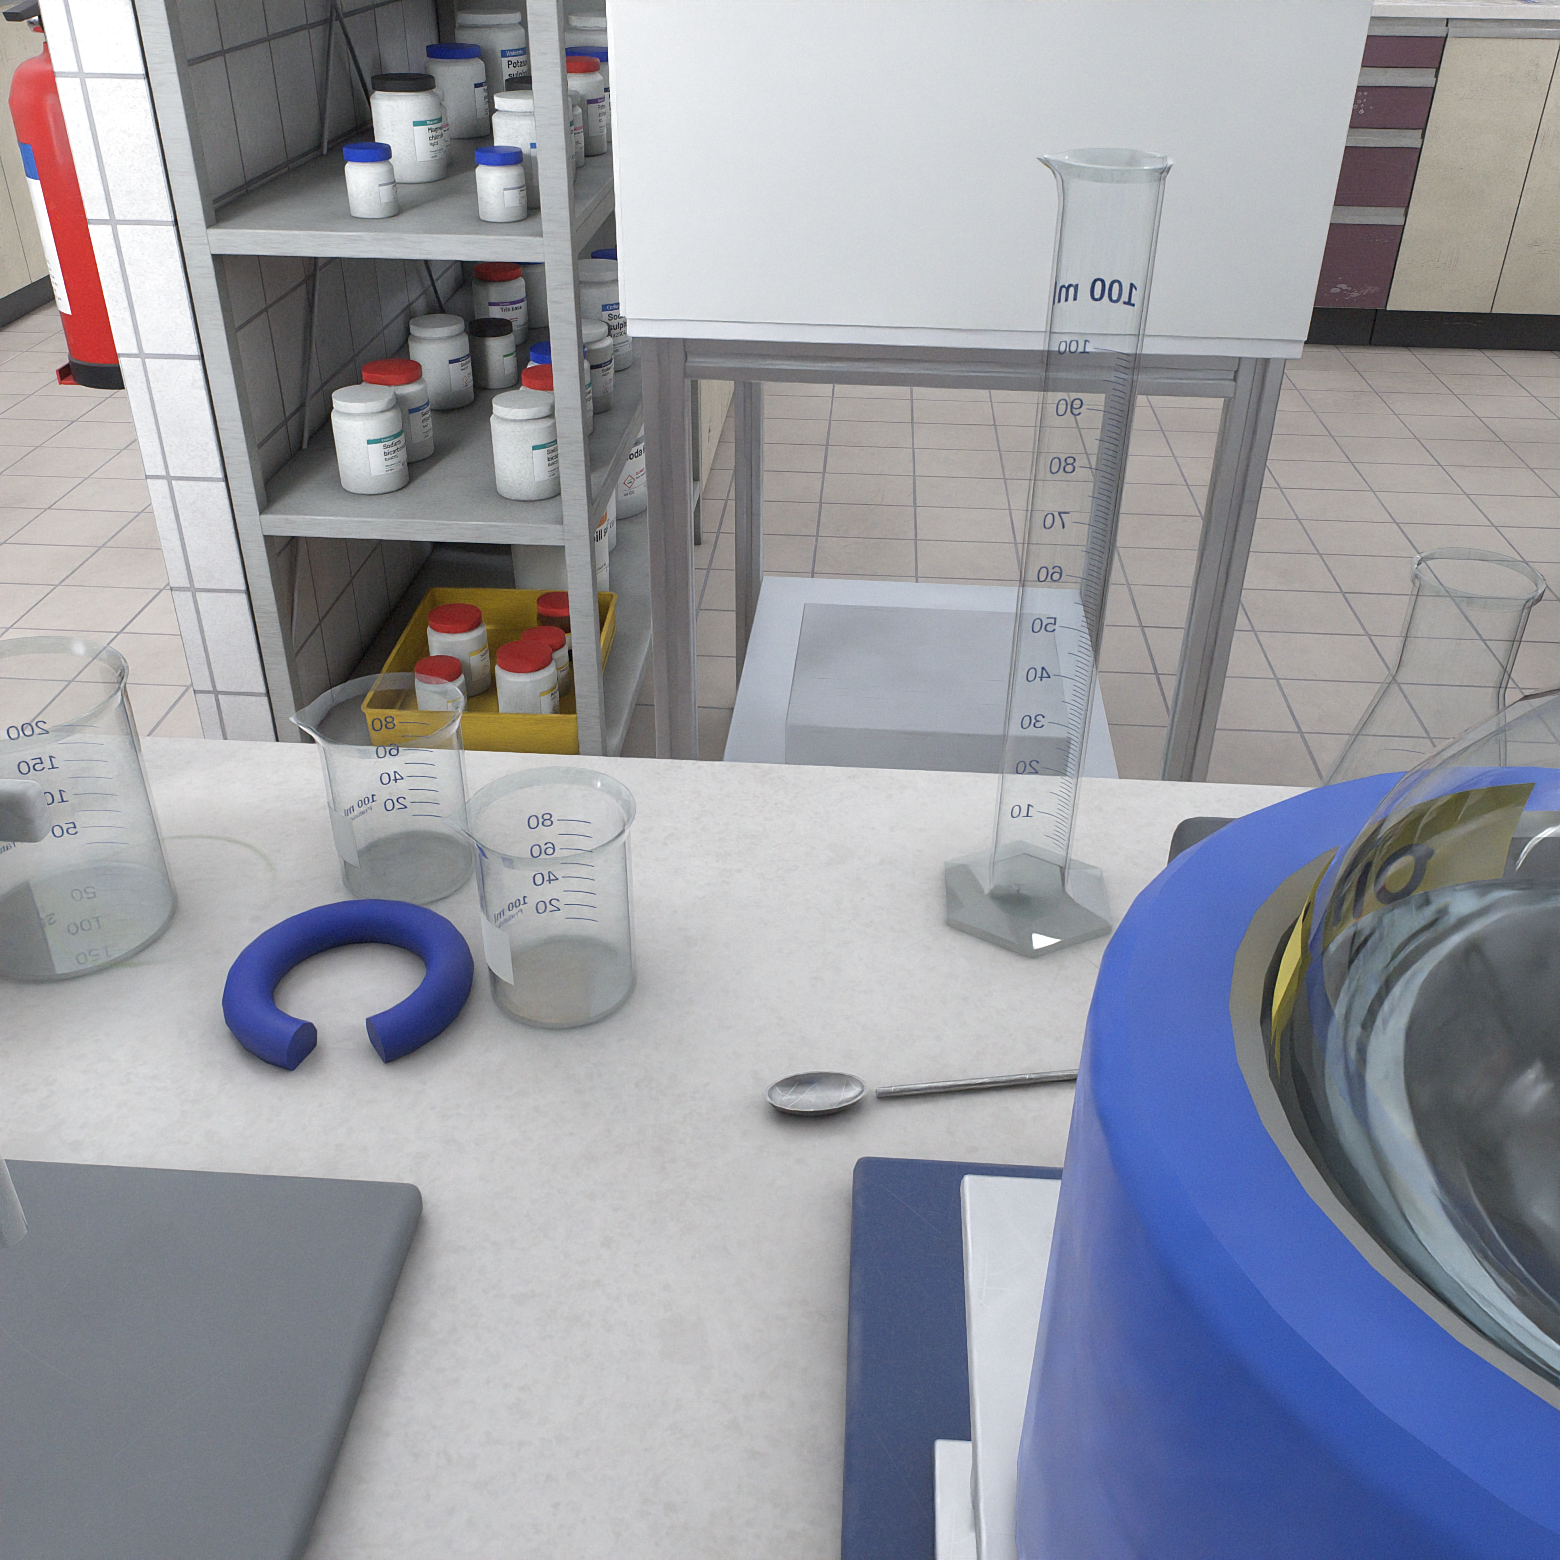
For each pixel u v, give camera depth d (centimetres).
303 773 61.8
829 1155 44.0
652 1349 38.3
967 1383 36.2
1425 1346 14.1
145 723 243.7
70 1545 32.5
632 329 136.2
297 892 54.8
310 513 184.9
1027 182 126.2
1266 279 128.7
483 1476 35.3
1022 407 386.4
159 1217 40.3
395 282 243.4
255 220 170.3
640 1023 48.9
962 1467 33.8
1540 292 420.1
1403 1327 14.3
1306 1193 15.7
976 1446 24.7
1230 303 130.0
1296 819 21.8
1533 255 415.0
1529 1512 12.7
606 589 252.9
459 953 50.0
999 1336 26.5
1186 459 354.6
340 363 219.9
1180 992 18.4
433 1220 41.8
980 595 234.2
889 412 381.9
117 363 190.5
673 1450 35.9
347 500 188.7
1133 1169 16.3
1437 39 388.7
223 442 179.6
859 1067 47.2
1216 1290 14.9
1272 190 124.9
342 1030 48.5
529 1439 36.1
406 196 182.6
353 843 52.7
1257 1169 16.0
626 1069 47.1
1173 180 125.1
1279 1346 14.3
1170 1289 15.5
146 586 288.5
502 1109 45.5
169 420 178.4
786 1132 44.8
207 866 56.1
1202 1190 15.7
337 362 218.7
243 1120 45.0
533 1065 47.2
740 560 234.3
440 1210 42.1
